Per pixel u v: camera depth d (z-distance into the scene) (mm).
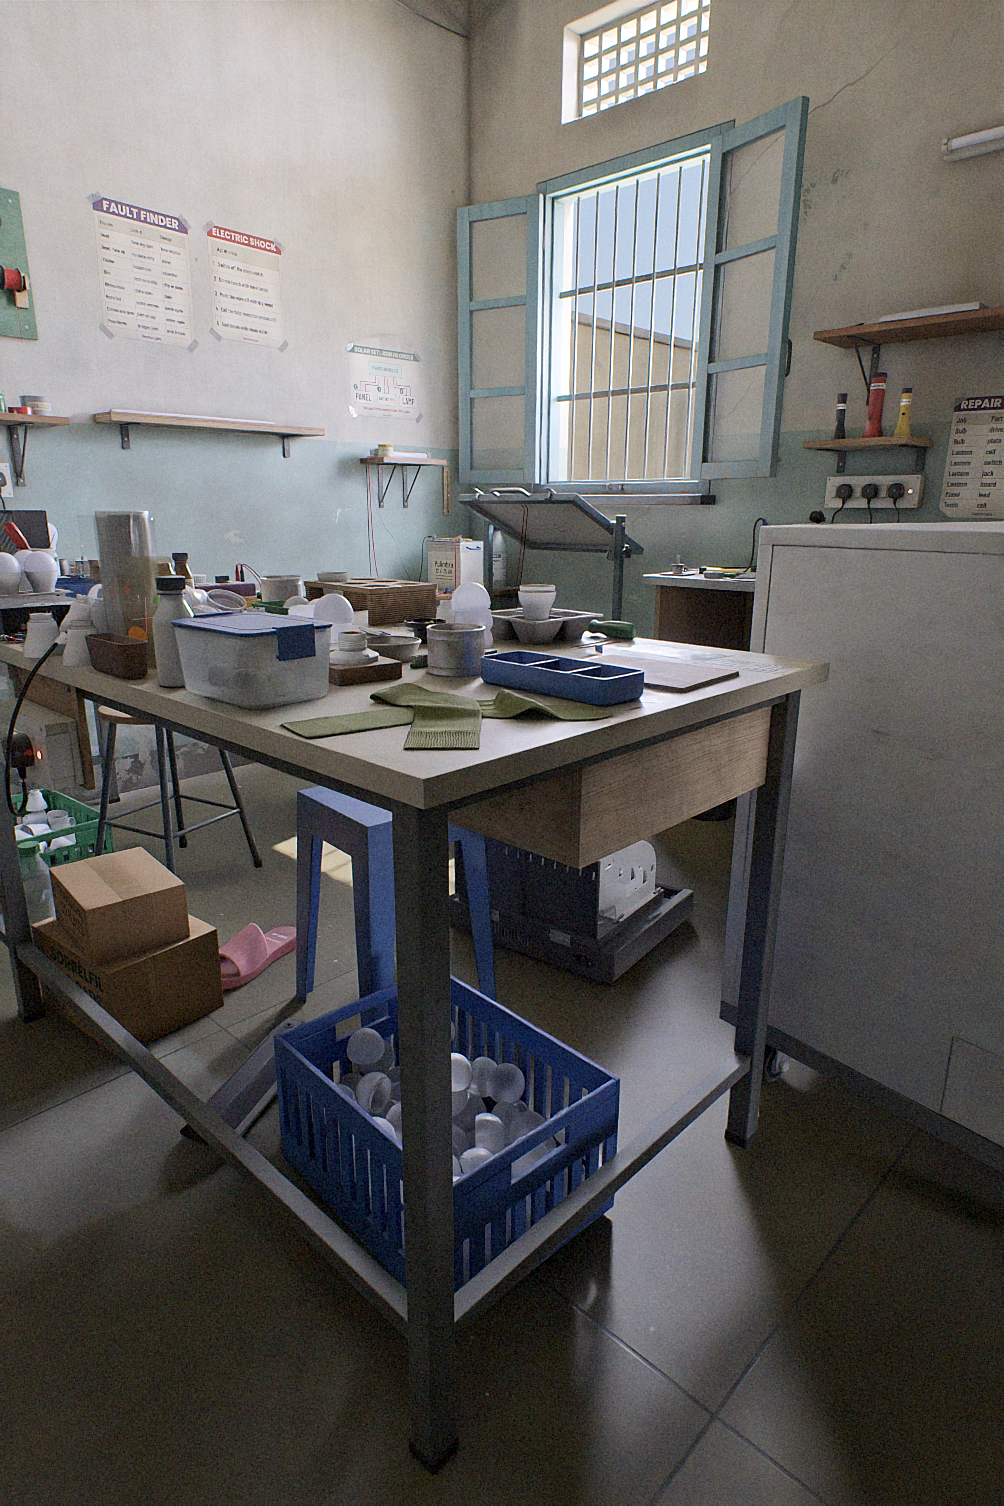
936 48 2371
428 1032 755
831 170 2612
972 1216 1221
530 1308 1078
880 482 2648
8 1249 1160
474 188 3549
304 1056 1293
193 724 897
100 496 2757
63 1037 1622
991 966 1134
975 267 2407
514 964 1886
